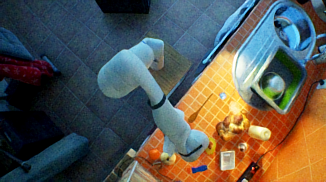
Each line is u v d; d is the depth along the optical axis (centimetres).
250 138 100.4
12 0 196.1
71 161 156.7
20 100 162.4
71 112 188.2
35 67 133.9
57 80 190.2
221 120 100.7
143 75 38.9
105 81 37.6
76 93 190.1
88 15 197.7
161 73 107.9
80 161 184.2
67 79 190.8
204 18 202.3
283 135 101.3
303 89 104.3
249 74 103.8
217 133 100.0
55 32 194.6
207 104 101.0
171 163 91.2
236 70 103.6
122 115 190.3
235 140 100.1
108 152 186.5
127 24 198.3
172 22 200.4
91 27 196.6
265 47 105.7
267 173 95.7
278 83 91.6
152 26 199.2
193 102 100.8
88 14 197.8
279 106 97.5
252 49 105.1
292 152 88.8
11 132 112.5
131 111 191.0
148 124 190.7
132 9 191.2
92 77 192.2
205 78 102.1
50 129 165.8
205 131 99.9
